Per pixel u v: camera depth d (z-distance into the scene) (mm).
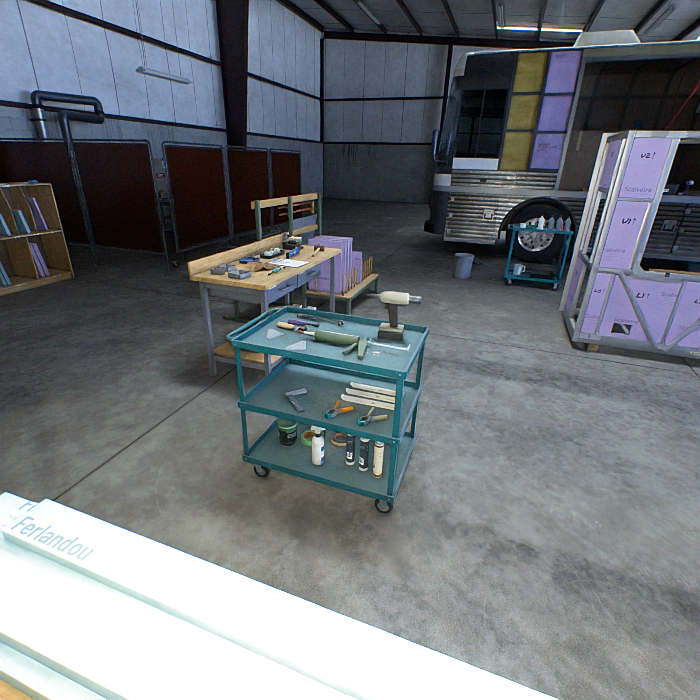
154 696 582
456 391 3340
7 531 798
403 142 18413
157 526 2048
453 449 2659
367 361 1921
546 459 2592
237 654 634
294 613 668
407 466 2499
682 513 2211
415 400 2218
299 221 5009
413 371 3642
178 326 4470
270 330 2226
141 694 583
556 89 6726
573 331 4143
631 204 3550
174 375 3466
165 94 10621
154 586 704
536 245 7708
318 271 3865
